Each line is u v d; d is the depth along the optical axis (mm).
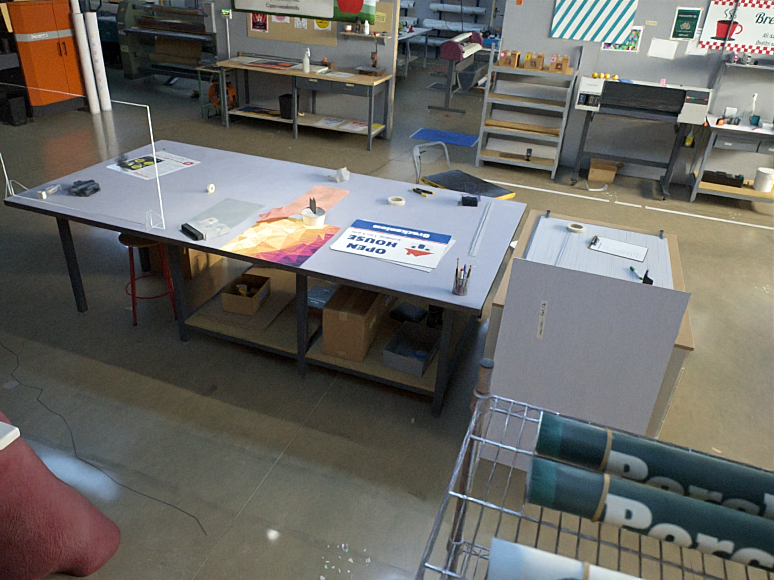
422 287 3039
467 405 3632
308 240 3448
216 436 3295
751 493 813
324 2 8041
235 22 8632
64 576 2535
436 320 3921
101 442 3211
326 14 8106
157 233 3424
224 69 8324
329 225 3648
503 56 7091
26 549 2360
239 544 2714
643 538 2859
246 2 8416
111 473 3031
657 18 6817
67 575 2540
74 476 3001
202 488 2979
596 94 6794
